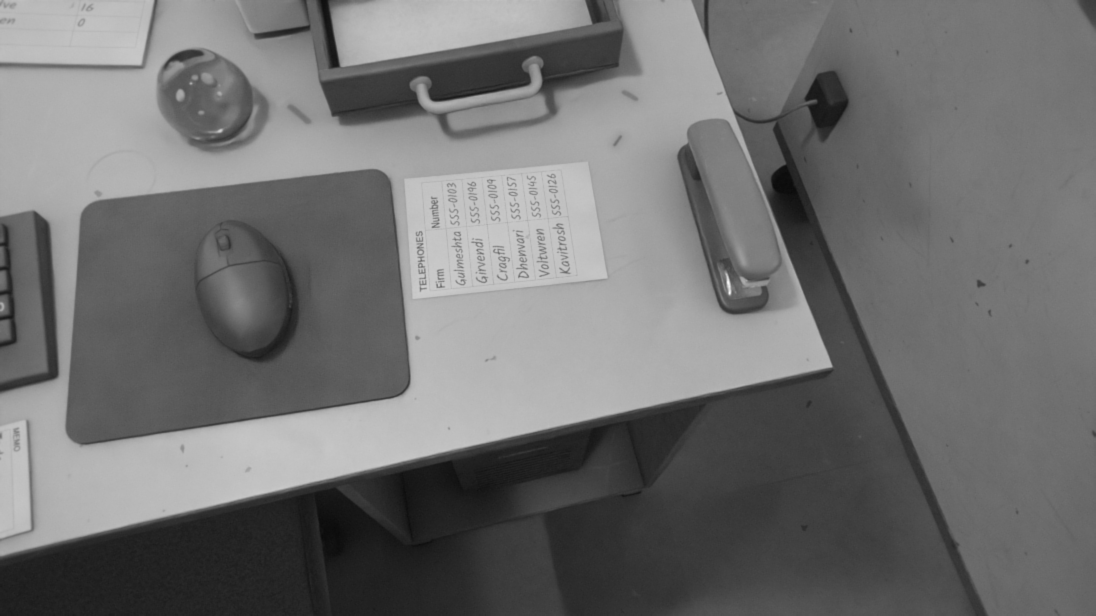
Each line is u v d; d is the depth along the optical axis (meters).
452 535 1.269
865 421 1.349
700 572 1.253
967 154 0.939
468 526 1.160
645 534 1.273
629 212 0.630
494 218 0.626
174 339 0.580
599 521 1.280
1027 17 0.816
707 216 0.620
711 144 0.598
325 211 0.622
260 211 0.622
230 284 0.559
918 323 1.106
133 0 0.698
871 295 1.212
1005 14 0.843
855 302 1.264
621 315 0.596
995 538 1.042
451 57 0.616
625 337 0.589
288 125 0.657
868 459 1.324
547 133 0.658
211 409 0.561
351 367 0.573
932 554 1.269
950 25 0.926
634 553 1.262
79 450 0.553
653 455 1.075
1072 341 0.843
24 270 0.588
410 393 0.571
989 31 0.869
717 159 0.589
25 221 0.601
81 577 0.800
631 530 1.275
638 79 0.680
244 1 0.650
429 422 0.563
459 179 0.639
